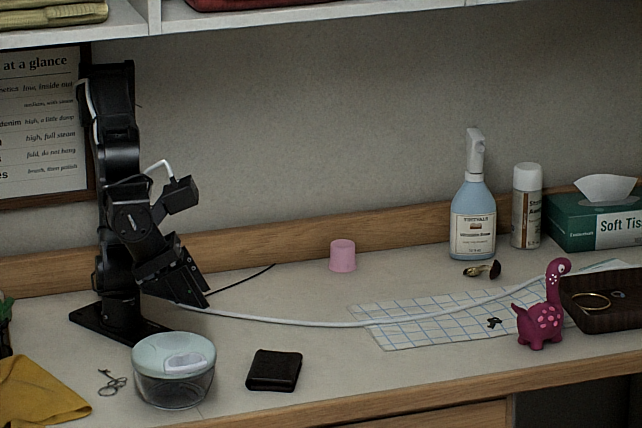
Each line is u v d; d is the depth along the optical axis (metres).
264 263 3.201
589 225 3.249
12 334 2.948
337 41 3.134
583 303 3.049
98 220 3.103
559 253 3.259
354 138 3.208
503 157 3.320
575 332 2.956
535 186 3.232
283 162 3.179
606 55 3.317
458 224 3.204
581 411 3.576
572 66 3.302
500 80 3.264
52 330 2.962
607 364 2.869
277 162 3.176
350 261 3.179
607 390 3.579
